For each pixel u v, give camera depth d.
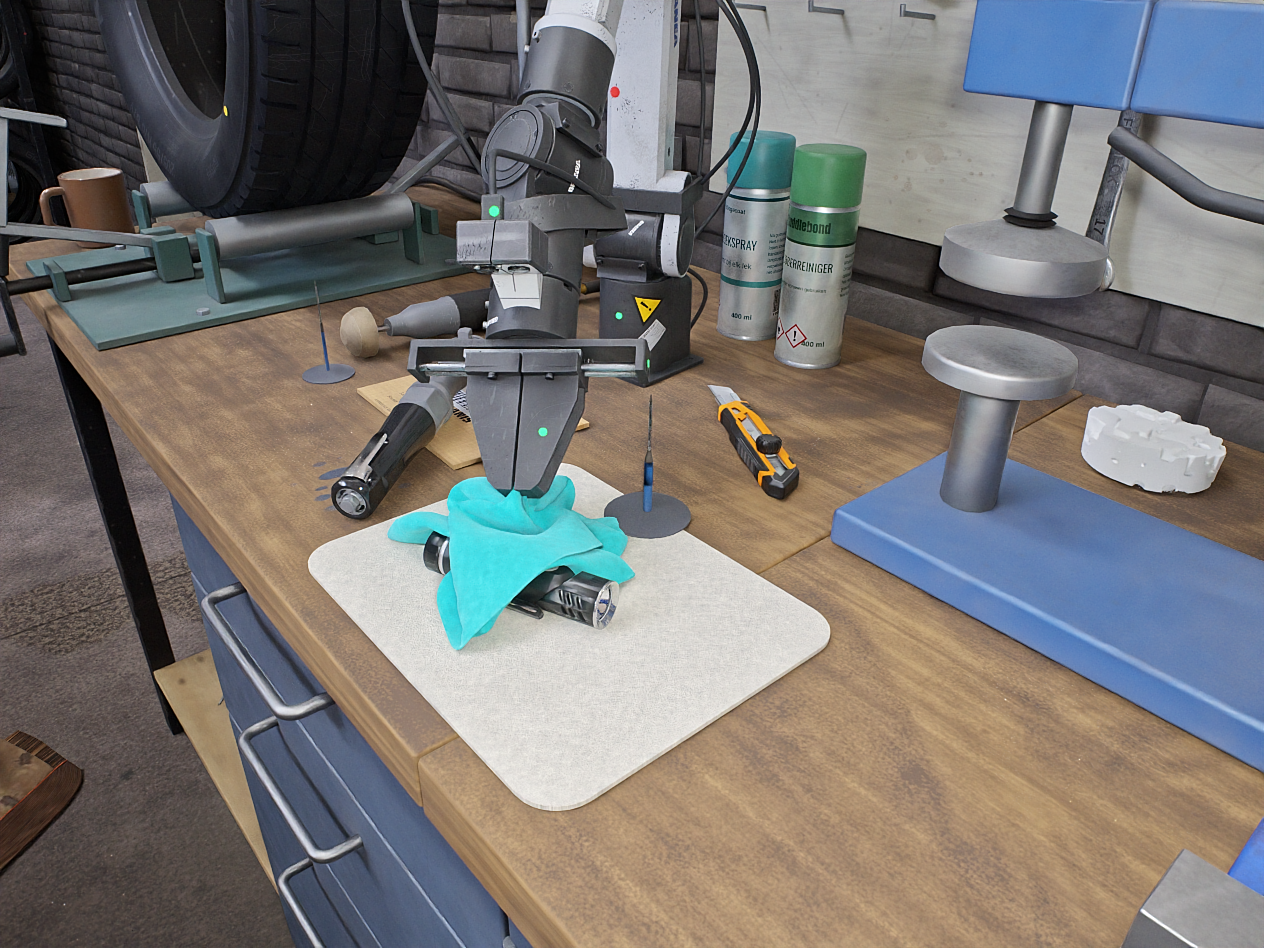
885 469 0.691
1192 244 0.718
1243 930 0.193
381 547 0.579
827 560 0.581
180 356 0.873
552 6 0.597
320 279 1.066
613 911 0.359
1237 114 0.388
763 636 0.506
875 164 0.921
